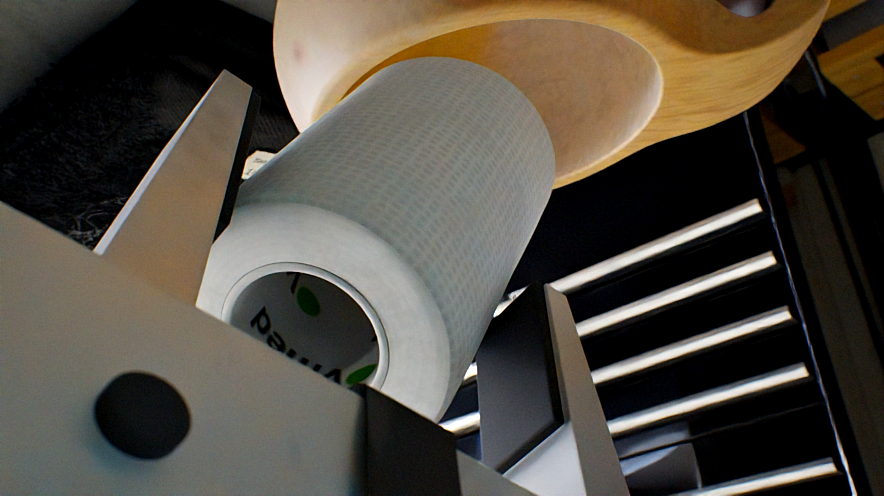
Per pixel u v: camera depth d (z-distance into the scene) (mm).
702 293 1688
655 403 1714
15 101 361
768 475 1538
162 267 109
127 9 328
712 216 1722
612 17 234
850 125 2084
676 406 1654
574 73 314
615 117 298
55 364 68
